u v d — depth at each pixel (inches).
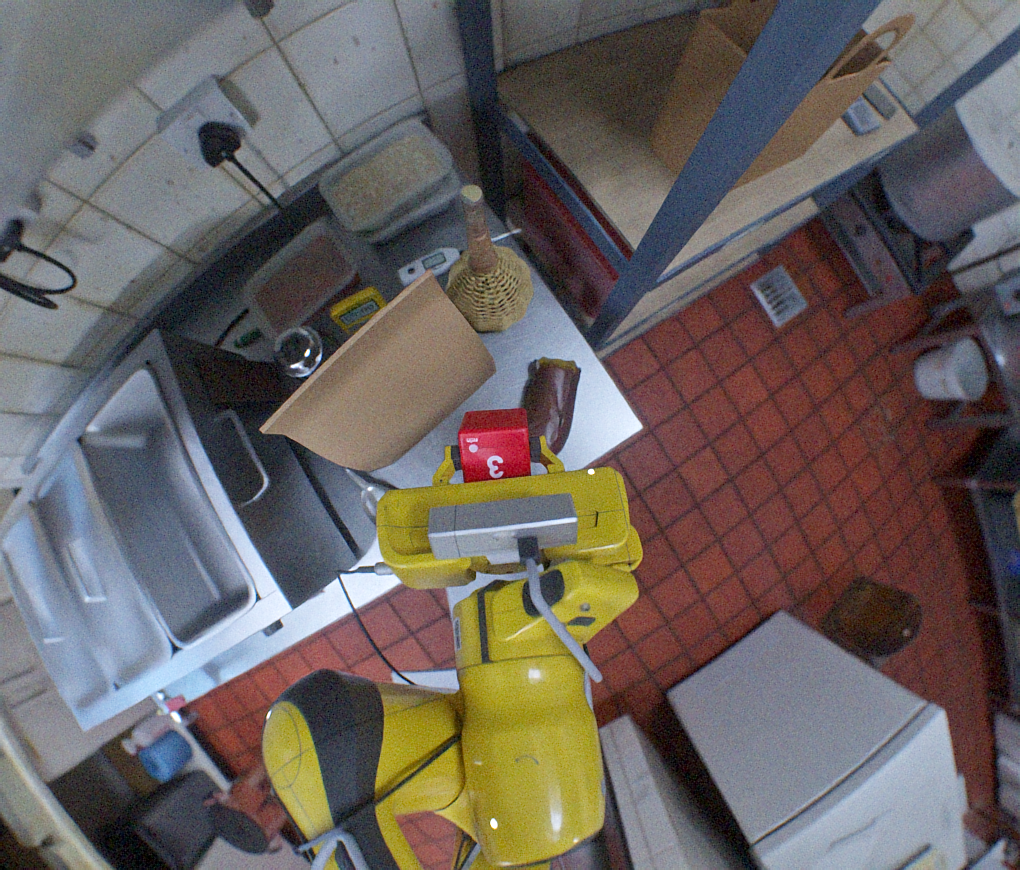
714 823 47.17
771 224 38.62
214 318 23.76
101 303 18.17
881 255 44.08
